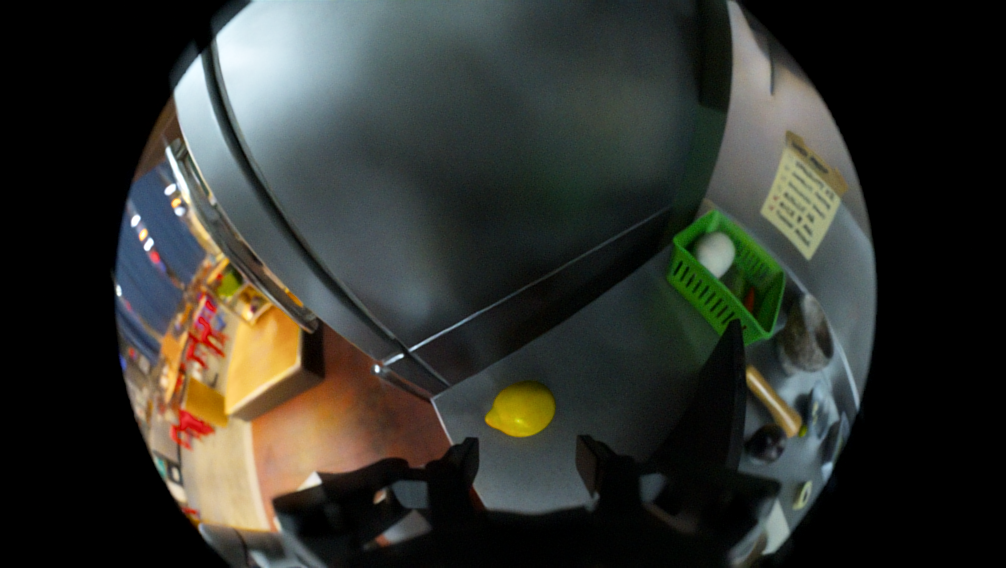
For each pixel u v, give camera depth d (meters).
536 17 0.086
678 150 0.296
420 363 0.361
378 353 0.276
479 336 0.371
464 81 0.118
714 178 0.300
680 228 0.461
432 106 0.123
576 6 0.077
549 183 0.227
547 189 0.231
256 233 0.107
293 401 1.140
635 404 0.227
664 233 0.520
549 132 0.181
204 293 2.384
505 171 0.193
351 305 0.210
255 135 0.064
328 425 1.032
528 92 0.143
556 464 0.204
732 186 0.266
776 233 0.201
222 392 1.173
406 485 0.060
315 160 0.106
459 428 0.247
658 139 0.251
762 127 0.122
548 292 0.388
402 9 0.054
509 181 0.203
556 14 0.085
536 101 0.152
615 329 0.296
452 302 0.281
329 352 1.381
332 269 0.168
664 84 0.172
